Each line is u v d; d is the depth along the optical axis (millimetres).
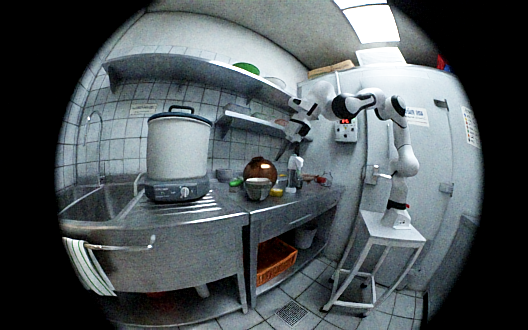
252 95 917
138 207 264
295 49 1090
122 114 352
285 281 873
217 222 319
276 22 607
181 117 328
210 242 316
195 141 404
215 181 849
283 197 592
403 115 310
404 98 430
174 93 595
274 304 622
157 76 428
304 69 1443
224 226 335
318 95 366
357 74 750
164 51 362
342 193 1080
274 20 575
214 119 863
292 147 1405
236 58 804
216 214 339
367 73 661
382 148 700
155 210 285
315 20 478
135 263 150
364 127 852
